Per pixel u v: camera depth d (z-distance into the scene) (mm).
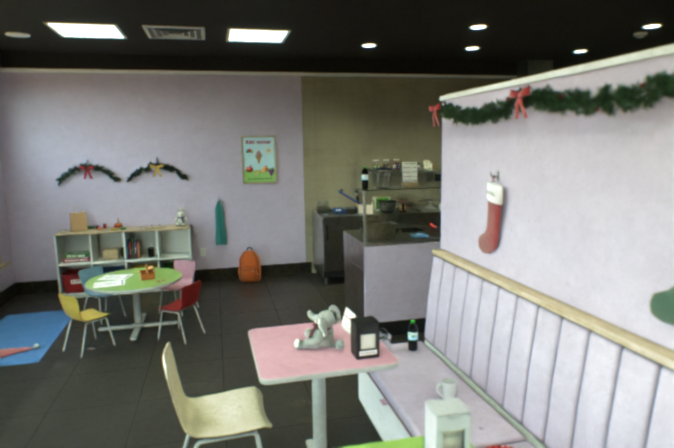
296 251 7164
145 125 6480
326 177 7115
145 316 5427
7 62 5878
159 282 4896
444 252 3324
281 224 7062
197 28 4826
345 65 6779
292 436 3183
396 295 4798
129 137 6457
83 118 6305
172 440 3163
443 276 3262
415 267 4803
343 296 6106
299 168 7010
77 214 6290
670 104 1686
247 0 3964
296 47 5892
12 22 4513
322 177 7102
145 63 6215
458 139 3151
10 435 3250
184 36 5169
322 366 2435
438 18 4643
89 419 3426
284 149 6927
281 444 3100
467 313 2934
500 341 2593
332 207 7196
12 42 5345
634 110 1831
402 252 4751
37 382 3986
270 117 6825
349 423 3320
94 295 5232
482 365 2750
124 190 6531
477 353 2805
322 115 6982
